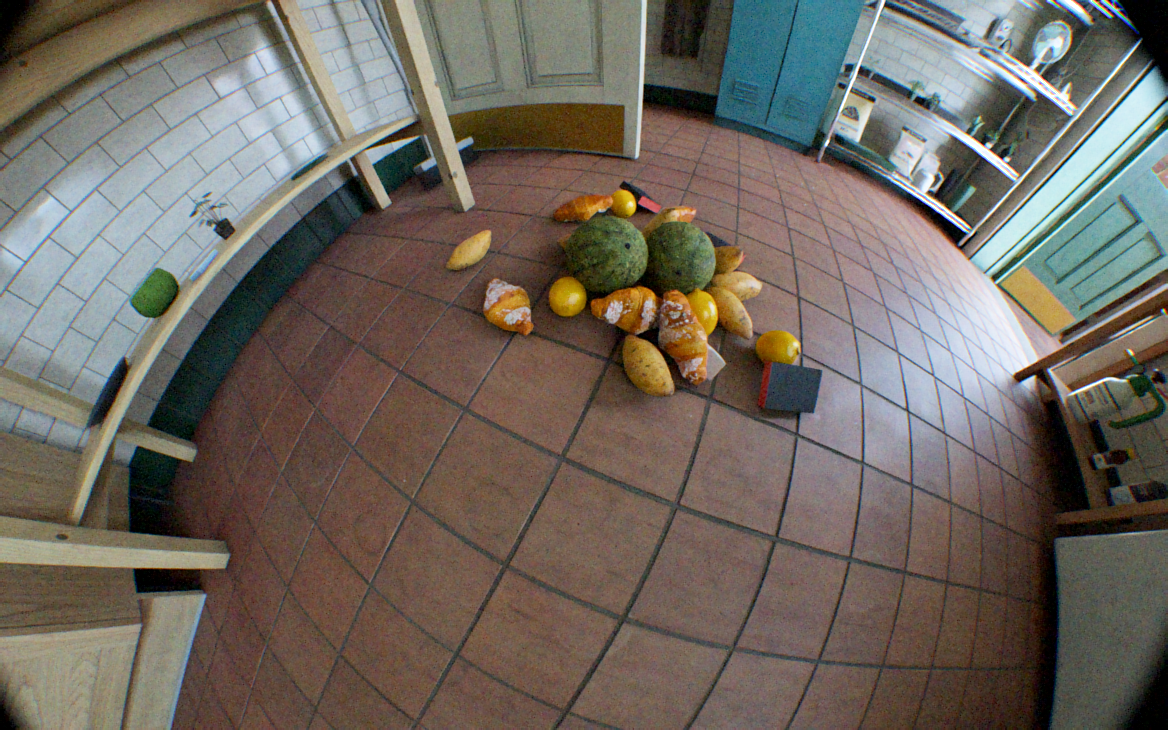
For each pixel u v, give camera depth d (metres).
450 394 0.405
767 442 0.335
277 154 0.401
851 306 0.442
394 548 0.298
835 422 0.333
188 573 0.208
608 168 0.745
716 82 1.087
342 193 0.671
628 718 0.178
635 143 0.717
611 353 0.421
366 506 0.325
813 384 0.324
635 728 0.169
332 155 0.374
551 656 0.230
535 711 0.189
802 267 0.500
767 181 0.729
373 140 0.368
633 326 0.398
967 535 0.172
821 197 0.705
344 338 0.486
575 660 0.226
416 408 0.397
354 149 0.345
